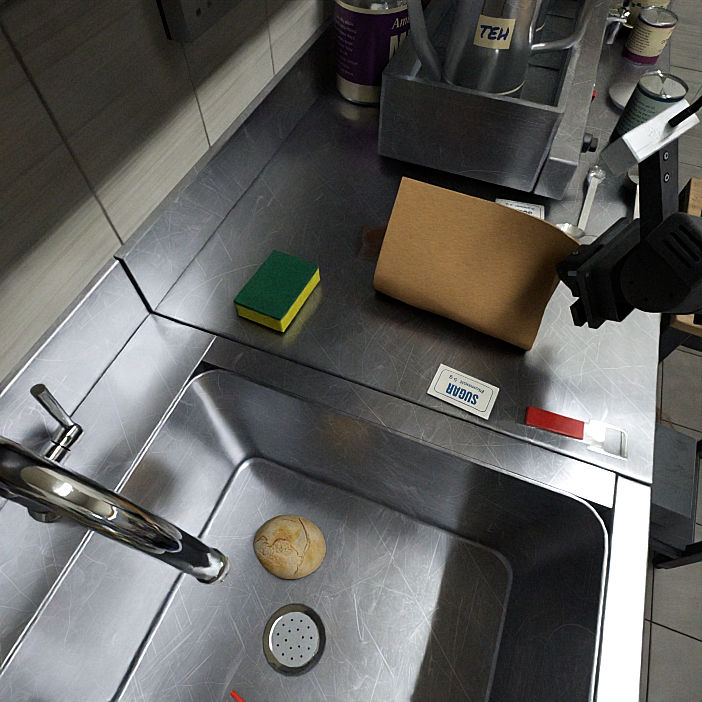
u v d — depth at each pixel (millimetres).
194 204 630
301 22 771
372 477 675
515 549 679
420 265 565
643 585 450
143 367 575
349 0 745
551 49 655
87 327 521
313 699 627
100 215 502
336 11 781
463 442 526
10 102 376
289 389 560
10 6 353
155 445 534
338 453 649
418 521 749
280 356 587
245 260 669
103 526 246
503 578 707
